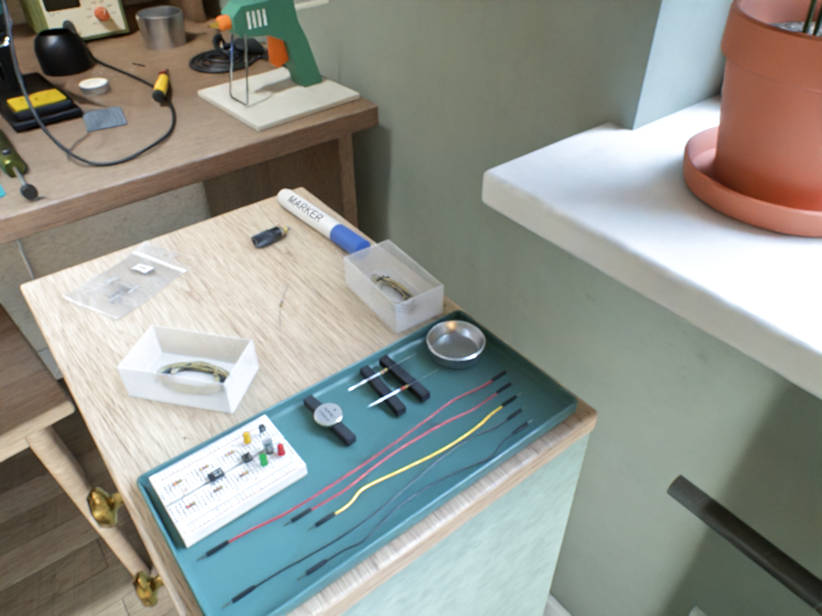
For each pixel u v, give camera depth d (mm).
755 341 364
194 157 698
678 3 499
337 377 481
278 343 522
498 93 662
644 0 496
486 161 719
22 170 665
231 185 1280
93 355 514
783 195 424
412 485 413
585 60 561
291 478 410
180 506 390
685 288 388
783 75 375
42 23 963
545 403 466
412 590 423
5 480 1281
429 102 760
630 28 515
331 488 412
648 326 623
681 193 466
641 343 639
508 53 629
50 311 558
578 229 440
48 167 682
